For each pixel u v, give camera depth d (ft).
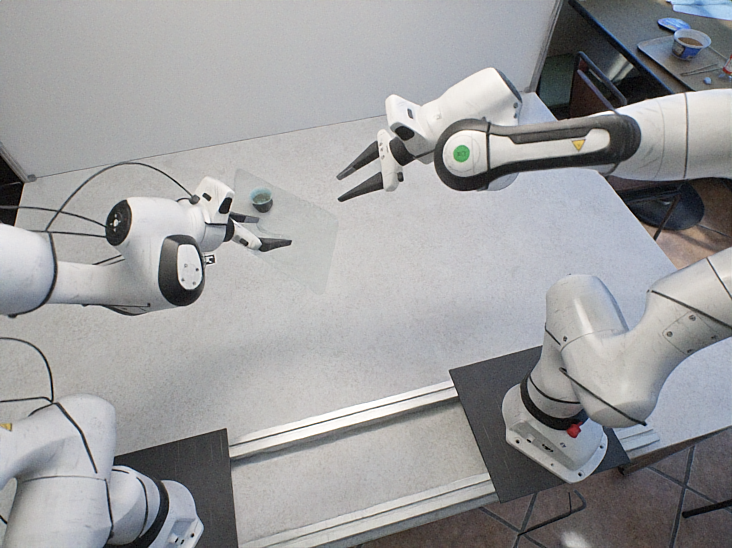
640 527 5.142
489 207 4.662
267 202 4.496
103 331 3.894
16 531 1.785
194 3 4.047
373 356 3.737
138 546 2.490
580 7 7.238
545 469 3.083
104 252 4.384
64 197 4.813
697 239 7.515
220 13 4.169
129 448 3.338
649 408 2.107
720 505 4.807
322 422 3.325
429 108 2.400
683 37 6.386
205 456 3.156
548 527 5.158
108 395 3.569
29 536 1.768
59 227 4.573
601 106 5.413
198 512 2.956
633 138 1.827
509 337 3.822
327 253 4.347
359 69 4.979
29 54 4.018
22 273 1.686
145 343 3.825
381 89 5.251
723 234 7.578
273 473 3.232
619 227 4.493
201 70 4.540
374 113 5.489
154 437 3.382
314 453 3.307
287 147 5.224
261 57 4.594
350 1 4.384
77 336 3.868
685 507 5.250
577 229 4.484
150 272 2.244
